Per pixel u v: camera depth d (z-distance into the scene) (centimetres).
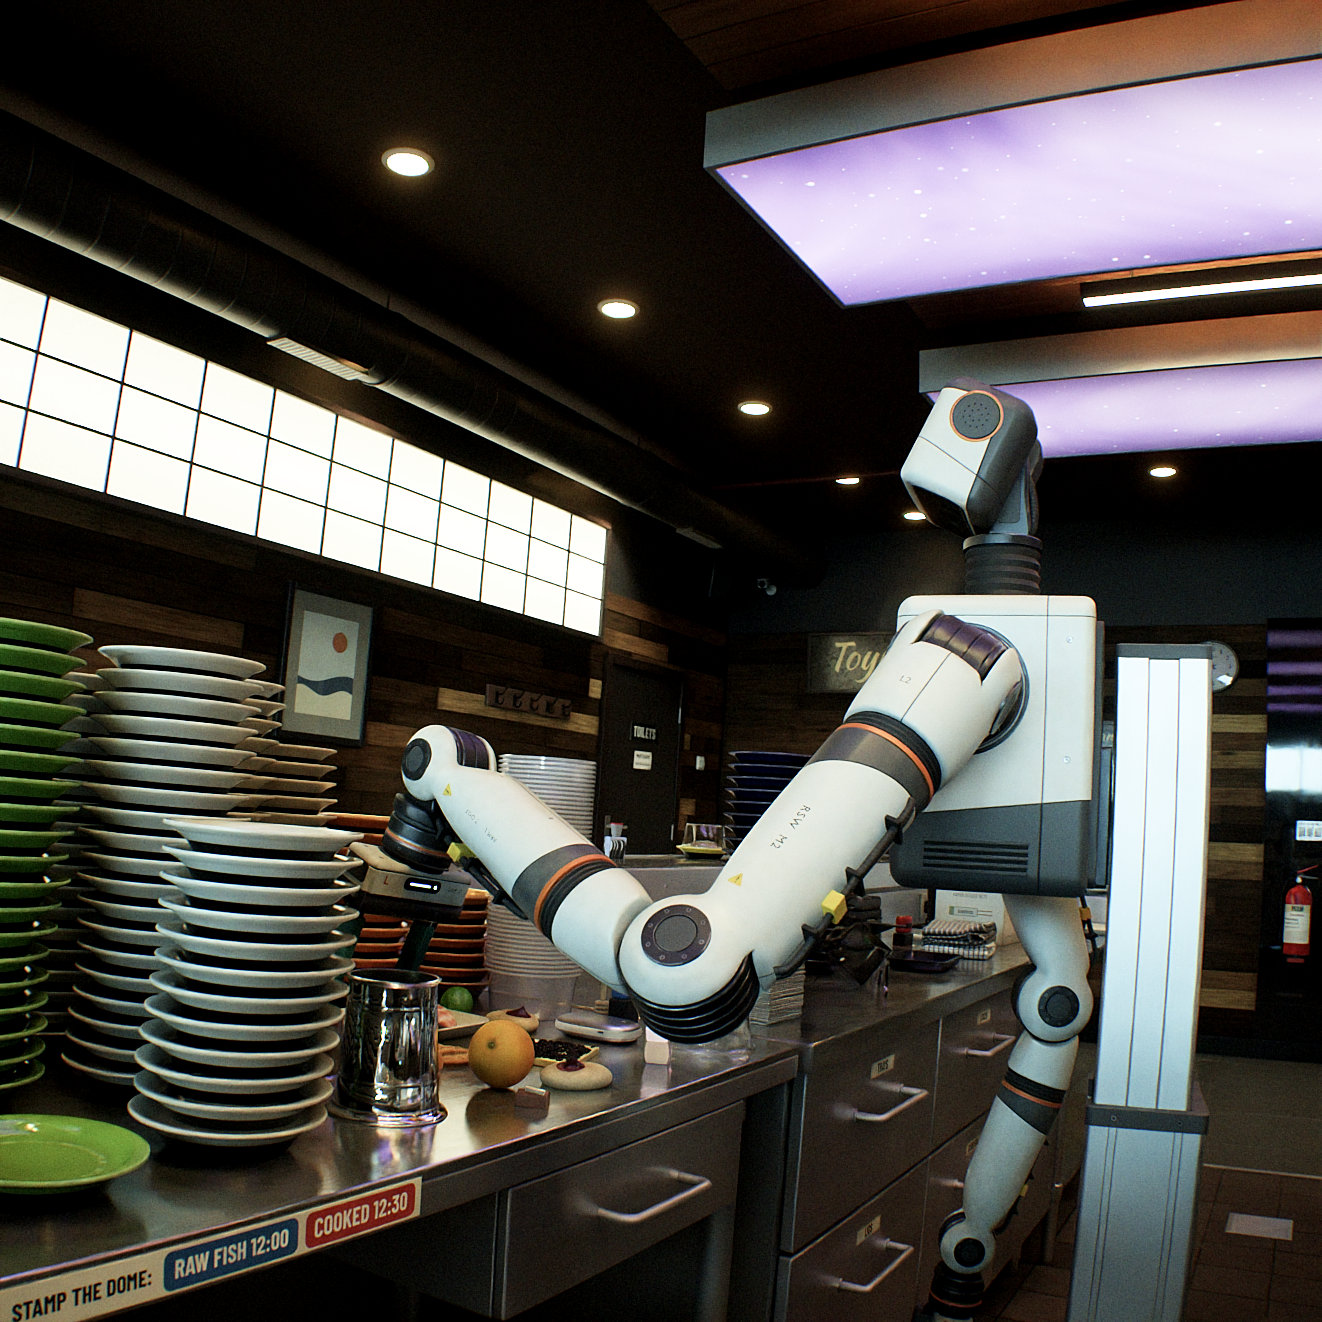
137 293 392.0
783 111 261.0
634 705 674.1
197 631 419.4
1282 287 350.4
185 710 95.3
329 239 380.3
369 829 145.3
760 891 79.8
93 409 373.2
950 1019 197.4
